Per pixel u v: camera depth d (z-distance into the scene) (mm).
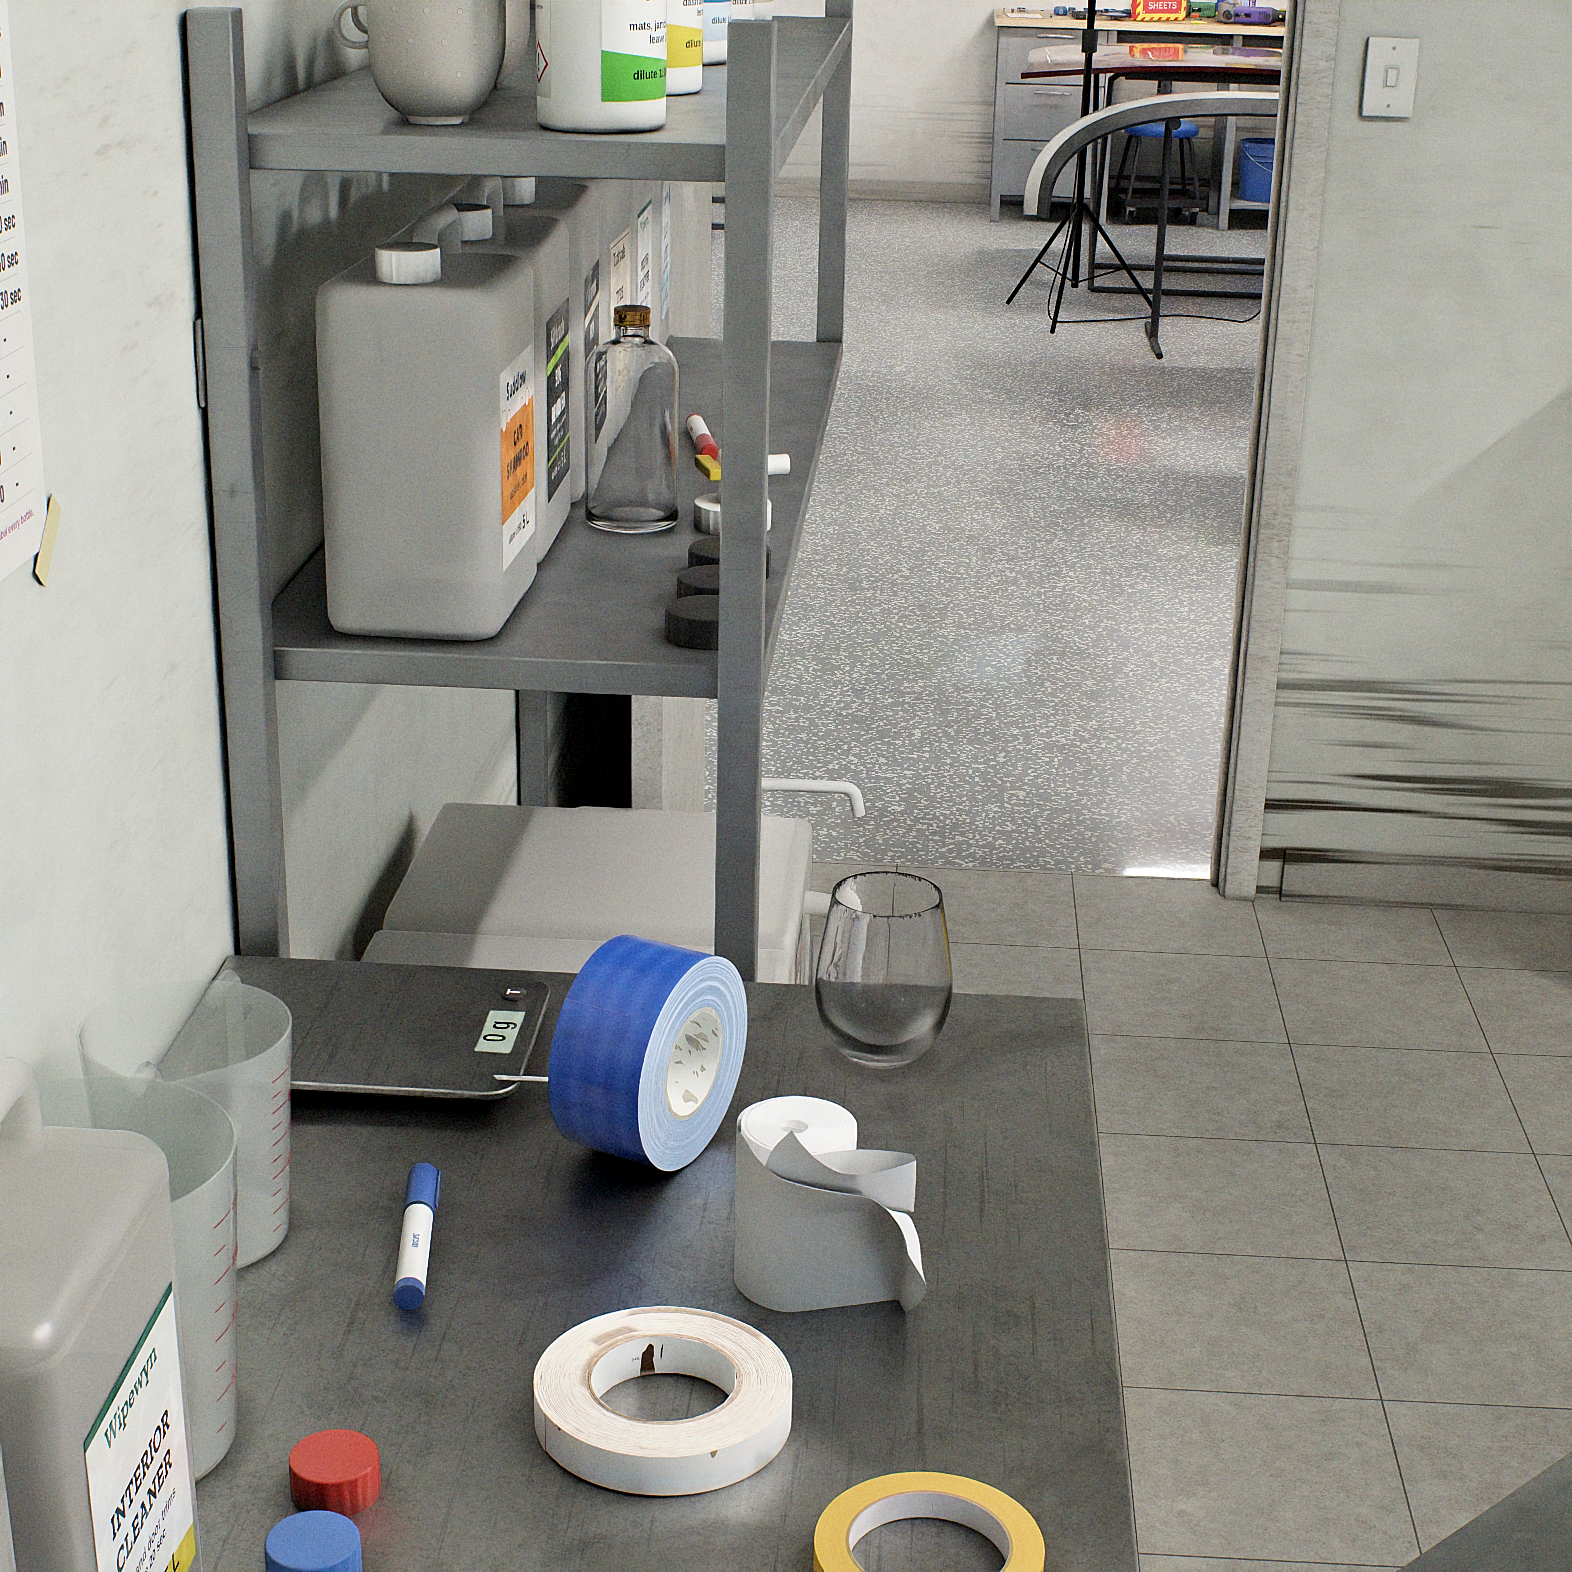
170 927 1662
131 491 1538
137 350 1535
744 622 1701
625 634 1809
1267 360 3876
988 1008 1747
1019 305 9261
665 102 1684
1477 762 4065
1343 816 4114
